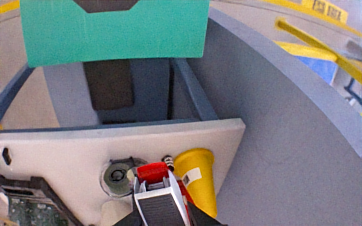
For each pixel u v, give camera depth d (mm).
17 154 313
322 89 269
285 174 295
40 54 382
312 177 231
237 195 470
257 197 379
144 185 170
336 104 236
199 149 392
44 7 322
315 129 231
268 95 342
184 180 376
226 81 511
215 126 381
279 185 309
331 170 196
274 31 1207
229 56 481
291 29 1050
